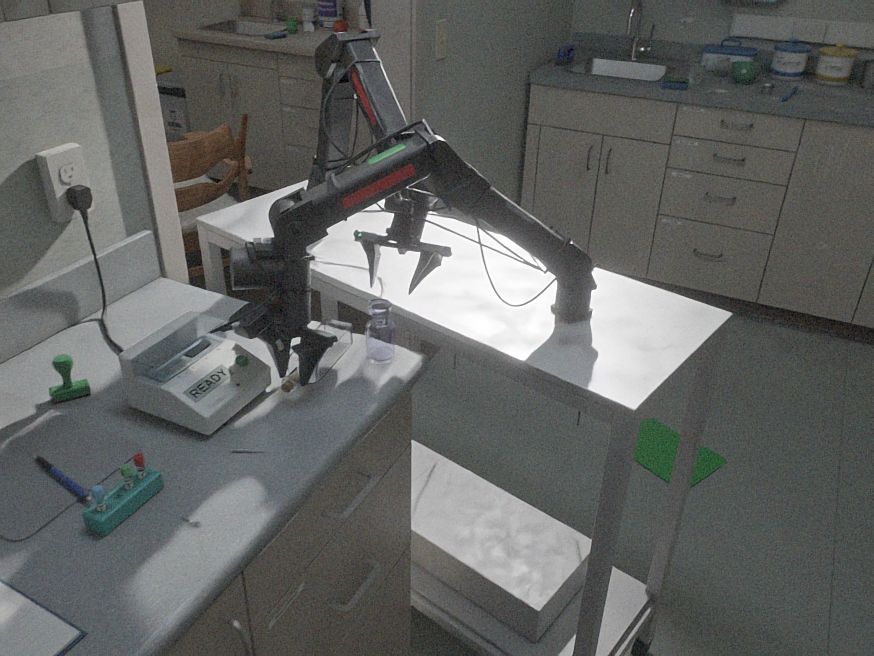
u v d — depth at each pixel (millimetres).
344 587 1279
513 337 1280
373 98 1339
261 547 957
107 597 862
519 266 1511
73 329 1351
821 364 2950
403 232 1294
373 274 1297
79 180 1294
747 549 2134
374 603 1421
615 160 3151
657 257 3258
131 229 1457
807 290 3041
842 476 2403
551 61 3335
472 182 1123
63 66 1246
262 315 1098
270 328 1186
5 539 933
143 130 1407
